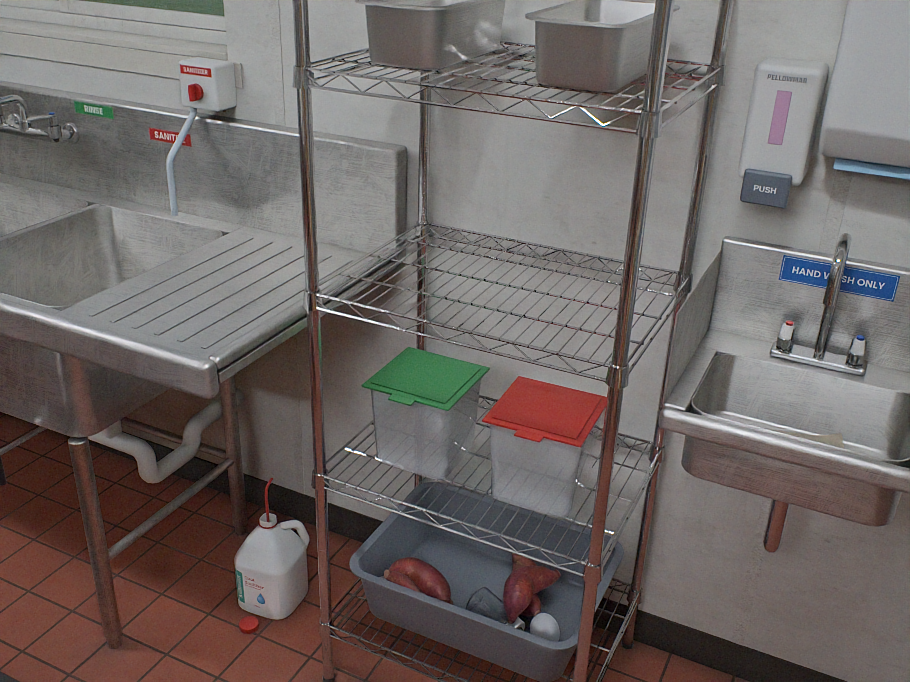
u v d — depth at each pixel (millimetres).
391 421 2348
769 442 1478
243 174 2180
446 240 1941
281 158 2111
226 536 2574
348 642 2027
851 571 1935
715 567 2083
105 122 2313
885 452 1674
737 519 2008
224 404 2383
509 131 1889
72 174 2440
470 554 2257
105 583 2100
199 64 2085
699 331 1730
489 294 2066
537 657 1863
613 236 1877
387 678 2135
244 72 2126
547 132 1853
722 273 1774
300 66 1495
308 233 1624
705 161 1695
